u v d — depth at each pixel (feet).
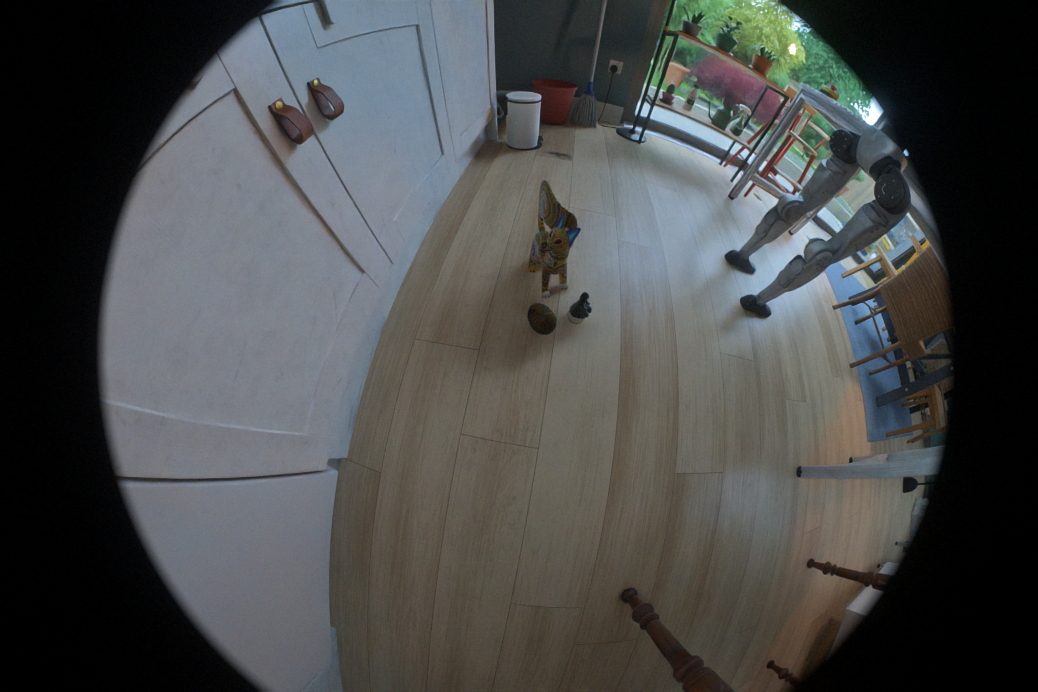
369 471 1.619
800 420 1.839
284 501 0.787
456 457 1.713
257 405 0.706
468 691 0.876
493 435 1.785
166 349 0.265
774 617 0.944
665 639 0.702
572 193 2.801
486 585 1.360
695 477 1.679
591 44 2.395
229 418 0.546
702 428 1.830
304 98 0.459
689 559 1.410
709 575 1.326
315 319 1.057
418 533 1.481
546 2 1.671
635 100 3.566
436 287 2.213
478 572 1.399
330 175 0.837
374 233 1.371
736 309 2.308
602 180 2.976
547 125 3.705
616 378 1.971
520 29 2.261
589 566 1.436
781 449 1.730
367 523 1.463
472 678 0.955
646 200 2.878
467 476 1.668
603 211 2.699
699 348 2.101
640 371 1.999
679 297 2.298
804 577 1.076
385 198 1.391
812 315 2.441
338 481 1.558
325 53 0.393
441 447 1.733
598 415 1.862
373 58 0.649
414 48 0.854
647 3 1.291
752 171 2.565
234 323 0.562
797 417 1.853
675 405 1.901
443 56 1.145
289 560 0.703
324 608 0.825
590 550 1.486
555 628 1.217
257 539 0.546
